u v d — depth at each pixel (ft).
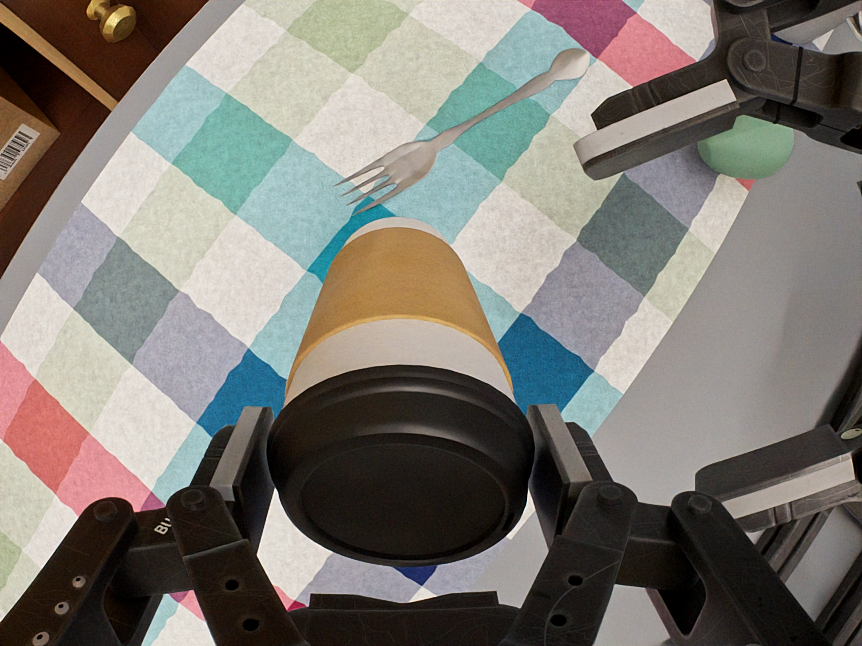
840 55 0.284
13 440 1.102
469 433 0.380
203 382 1.143
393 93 1.182
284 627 0.236
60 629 0.227
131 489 1.126
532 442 0.445
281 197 1.161
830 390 1.271
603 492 0.357
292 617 0.266
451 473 0.406
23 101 1.689
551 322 1.198
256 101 1.155
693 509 0.338
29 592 0.245
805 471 0.336
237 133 1.152
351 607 0.279
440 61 1.191
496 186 1.196
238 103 1.151
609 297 1.212
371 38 1.180
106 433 1.124
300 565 1.155
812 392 1.265
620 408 1.222
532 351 1.194
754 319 1.252
